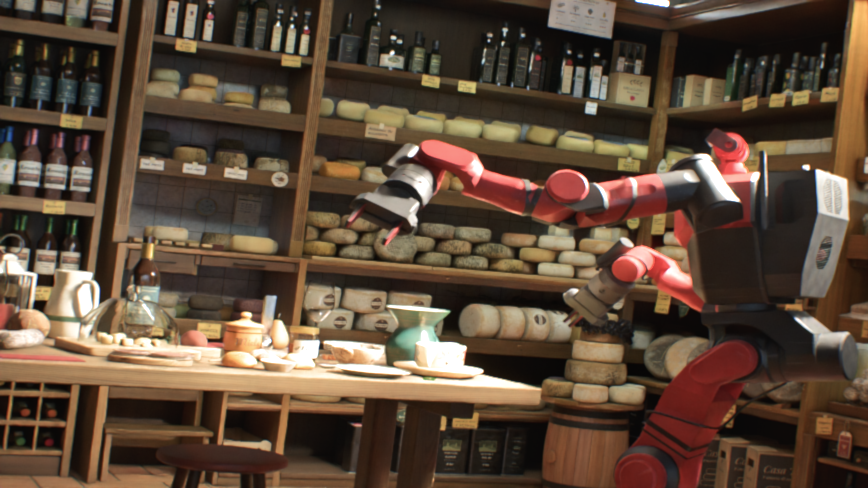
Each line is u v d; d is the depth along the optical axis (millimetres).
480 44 6161
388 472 3536
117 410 5657
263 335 3366
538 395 3142
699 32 6206
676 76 6644
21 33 5293
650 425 2981
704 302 3233
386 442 3531
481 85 5897
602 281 3335
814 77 5427
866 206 5015
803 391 4957
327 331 5531
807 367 2819
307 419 5976
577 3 5981
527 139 6249
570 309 6223
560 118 6407
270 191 5878
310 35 5643
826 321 4962
